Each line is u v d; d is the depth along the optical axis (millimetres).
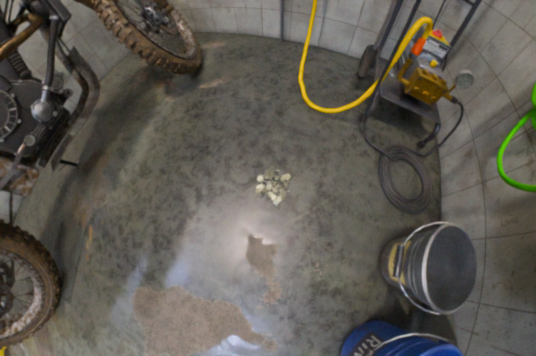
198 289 452
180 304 430
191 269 476
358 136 653
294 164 610
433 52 414
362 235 506
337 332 389
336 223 526
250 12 847
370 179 580
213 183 588
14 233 238
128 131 701
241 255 495
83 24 603
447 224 299
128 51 1044
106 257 475
